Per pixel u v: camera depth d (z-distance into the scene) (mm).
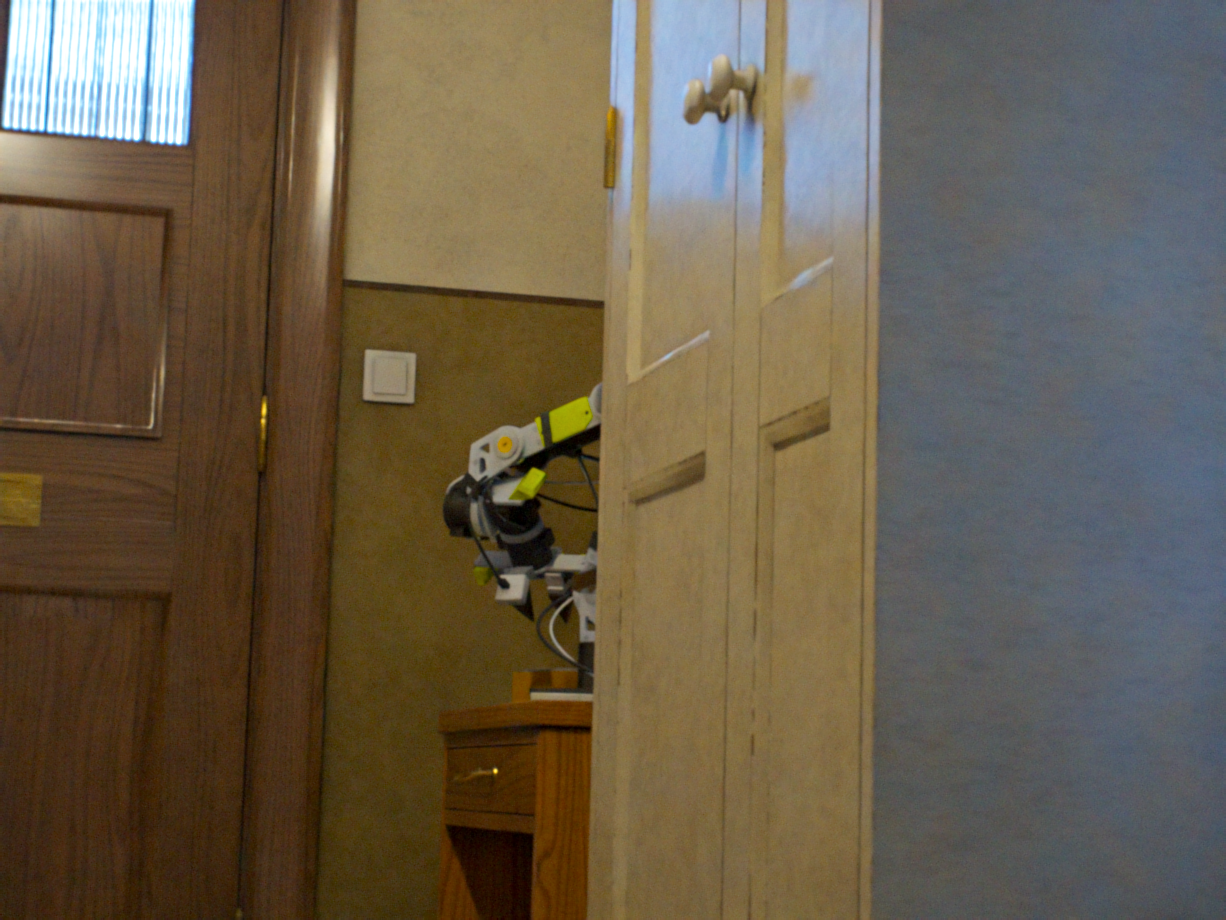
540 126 3866
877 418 1479
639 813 1972
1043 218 1528
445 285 3787
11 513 3550
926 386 1490
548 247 3842
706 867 1755
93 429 3598
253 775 3591
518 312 3814
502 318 3805
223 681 3609
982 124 1526
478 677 3717
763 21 1754
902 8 1521
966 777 1463
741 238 1772
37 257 3616
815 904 1553
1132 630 1506
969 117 1524
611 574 2074
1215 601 1525
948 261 1506
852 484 1511
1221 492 1537
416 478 3732
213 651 3611
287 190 3721
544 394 3807
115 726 3560
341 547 3686
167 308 3651
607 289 2152
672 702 1900
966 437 1493
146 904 3542
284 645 3624
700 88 1813
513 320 3810
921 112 1515
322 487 3668
